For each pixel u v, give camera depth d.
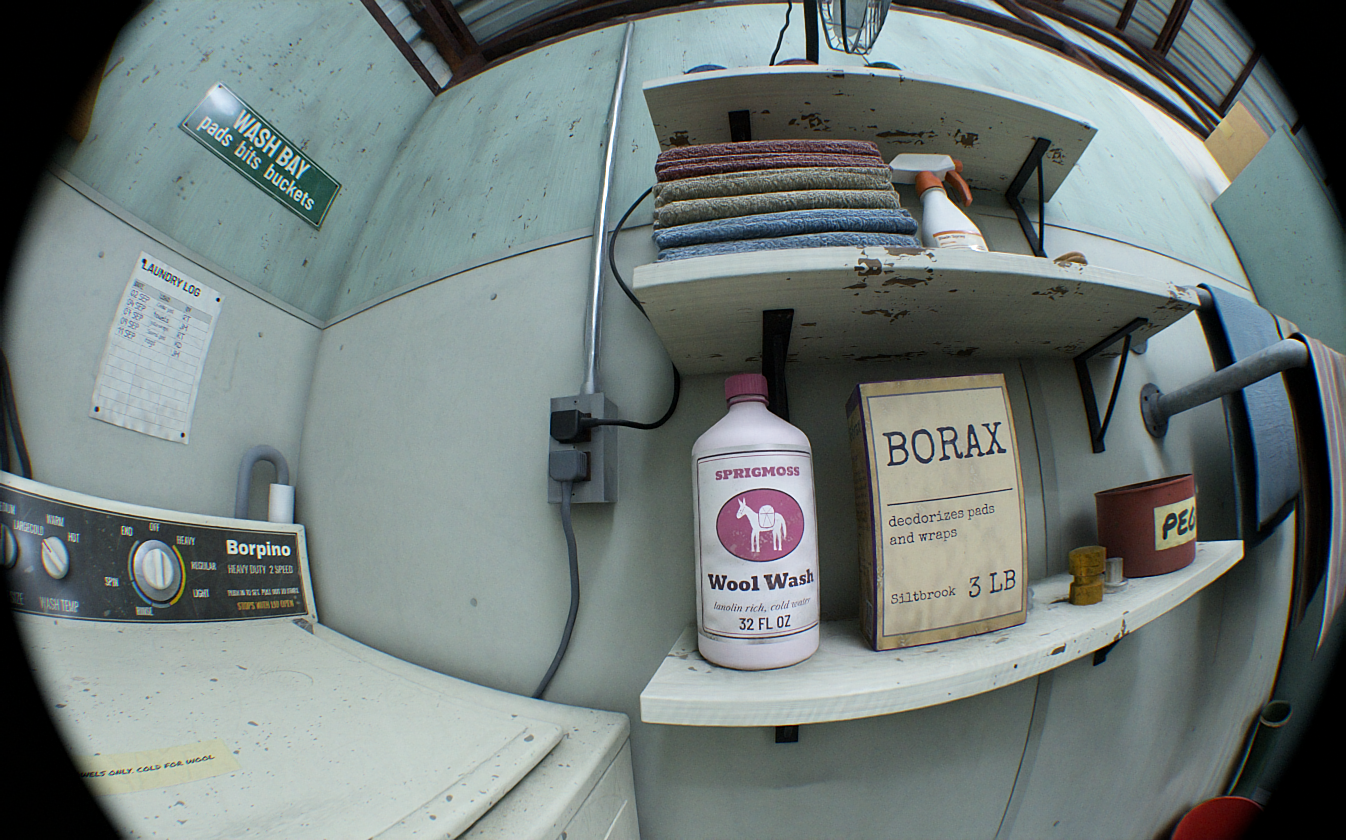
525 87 0.678
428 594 0.429
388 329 0.546
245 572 0.335
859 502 0.291
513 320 0.487
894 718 0.305
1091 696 0.240
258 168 0.347
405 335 0.531
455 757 0.193
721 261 0.246
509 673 0.388
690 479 0.401
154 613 0.142
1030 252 0.376
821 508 0.371
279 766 0.097
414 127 0.771
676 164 0.284
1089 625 0.152
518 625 0.399
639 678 0.364
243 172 0.314
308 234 0.529
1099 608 0.168
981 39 0.503
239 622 0.289
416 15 0.607
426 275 0.562
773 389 0.400
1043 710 0.257
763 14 0.615
